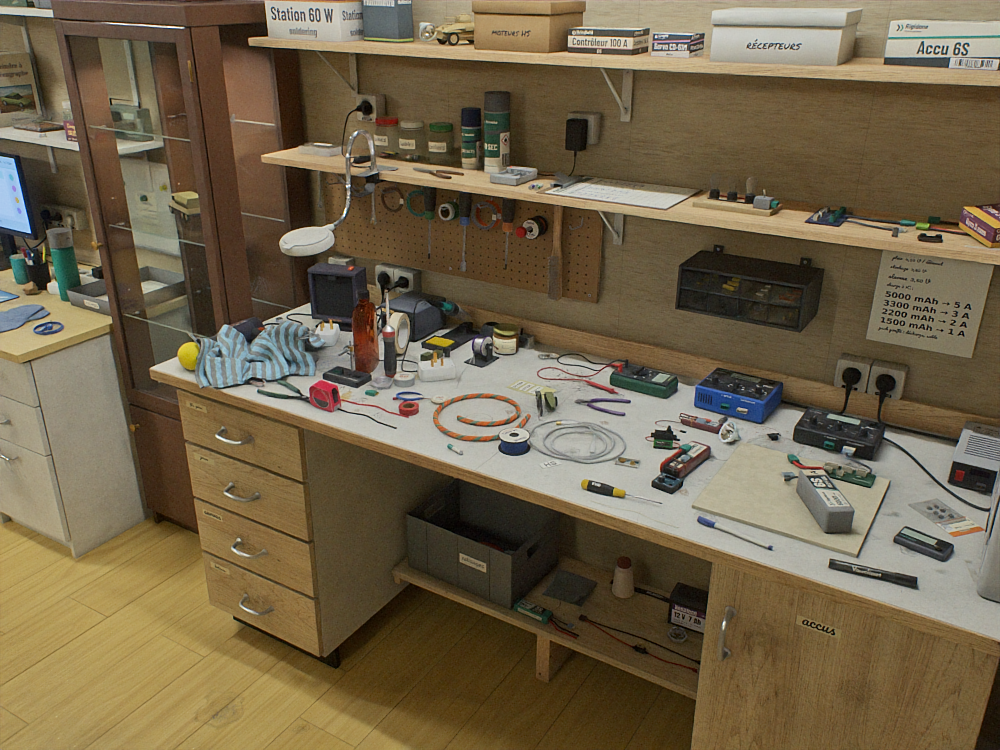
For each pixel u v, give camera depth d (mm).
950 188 1861
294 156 2497
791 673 1659
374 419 2072
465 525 2840
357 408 2131
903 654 1527
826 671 1618
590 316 2419
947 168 1851
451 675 2527
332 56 2571
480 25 2062
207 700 2445
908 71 1608
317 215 2817
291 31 2343
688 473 1857
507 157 2284
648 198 2030
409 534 2610
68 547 3087
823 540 1626
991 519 1457
